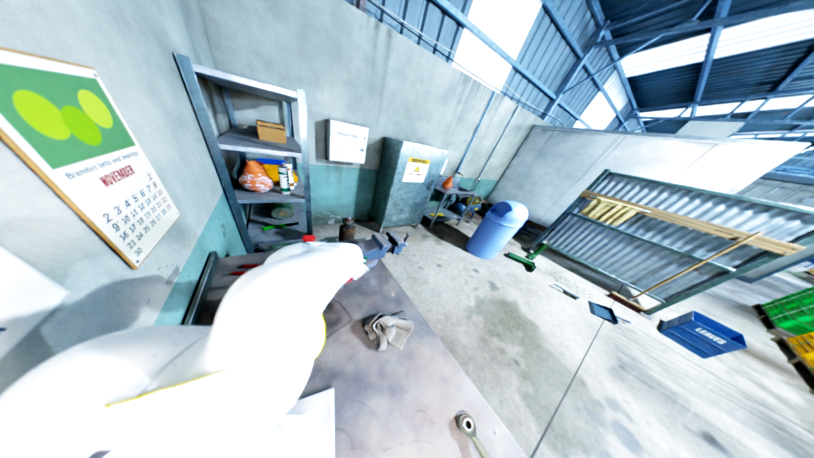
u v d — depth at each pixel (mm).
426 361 525
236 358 120
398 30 1671
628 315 2031
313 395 404
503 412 1033
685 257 1867
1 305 182
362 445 363
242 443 197
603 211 2197
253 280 140
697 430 1145
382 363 499
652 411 1192
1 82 206
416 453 367
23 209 214
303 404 388
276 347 129
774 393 1499
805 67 3215
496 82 2513
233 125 1400
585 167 2841
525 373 1249
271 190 1235
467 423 422
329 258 221
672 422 1157
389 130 2089
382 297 698
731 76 3656
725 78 3741
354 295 680
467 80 2160
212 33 1140
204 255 642
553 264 2770
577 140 2875
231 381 118
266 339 127
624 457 963
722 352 1594
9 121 208
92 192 286
